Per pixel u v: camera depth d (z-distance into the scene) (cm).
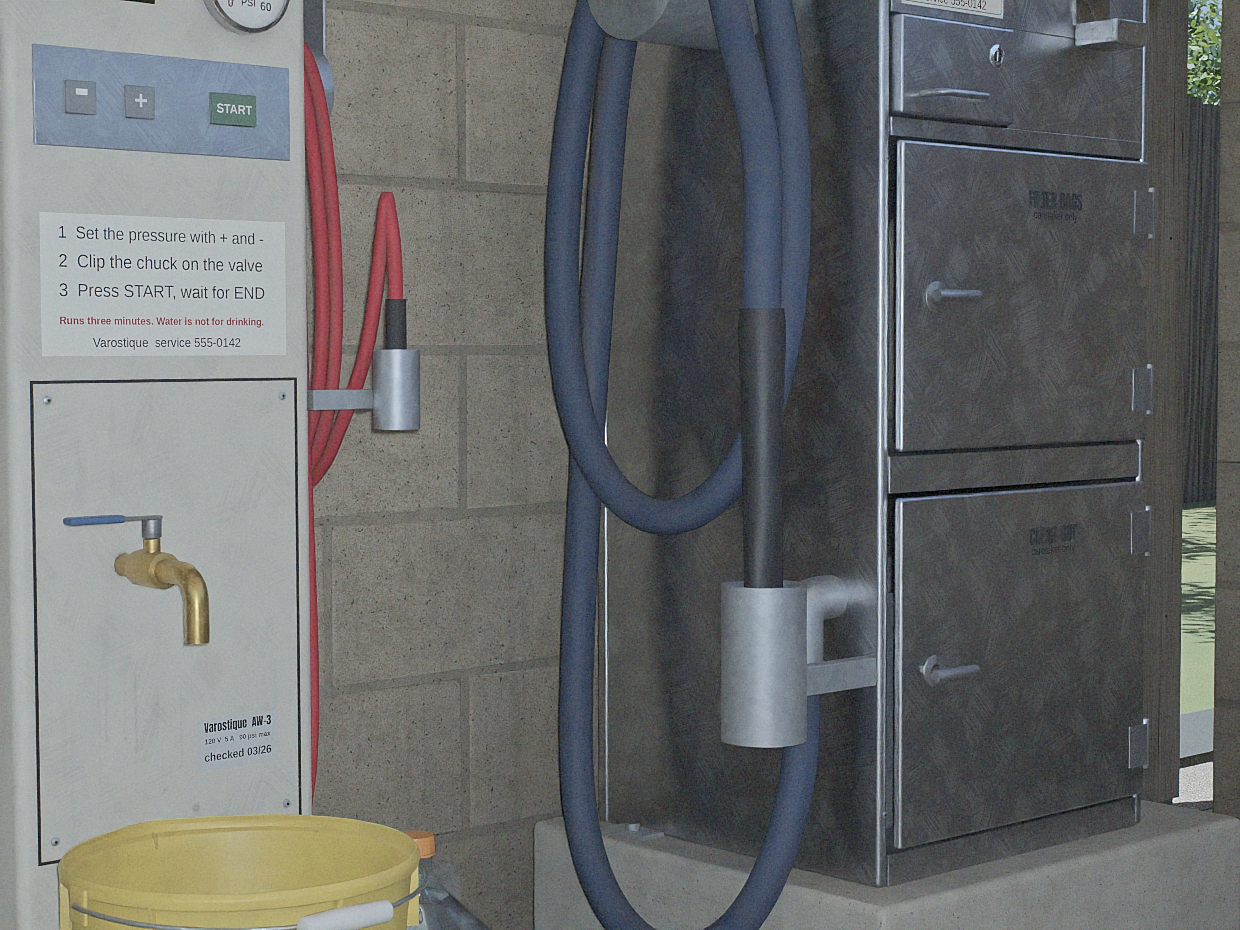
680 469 253.8
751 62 223.8
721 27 226.5
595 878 250.4
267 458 212.8
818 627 231.9
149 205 203.1
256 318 211.3
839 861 237.2
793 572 240.7
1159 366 363.1
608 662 264.9
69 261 197.9
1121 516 257.1
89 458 200.1
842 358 234.0
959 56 234.6
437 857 266.4
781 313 219.0
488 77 266.8
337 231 221.2
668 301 254.3
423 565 263.2
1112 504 255.8
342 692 256.3
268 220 211.8
